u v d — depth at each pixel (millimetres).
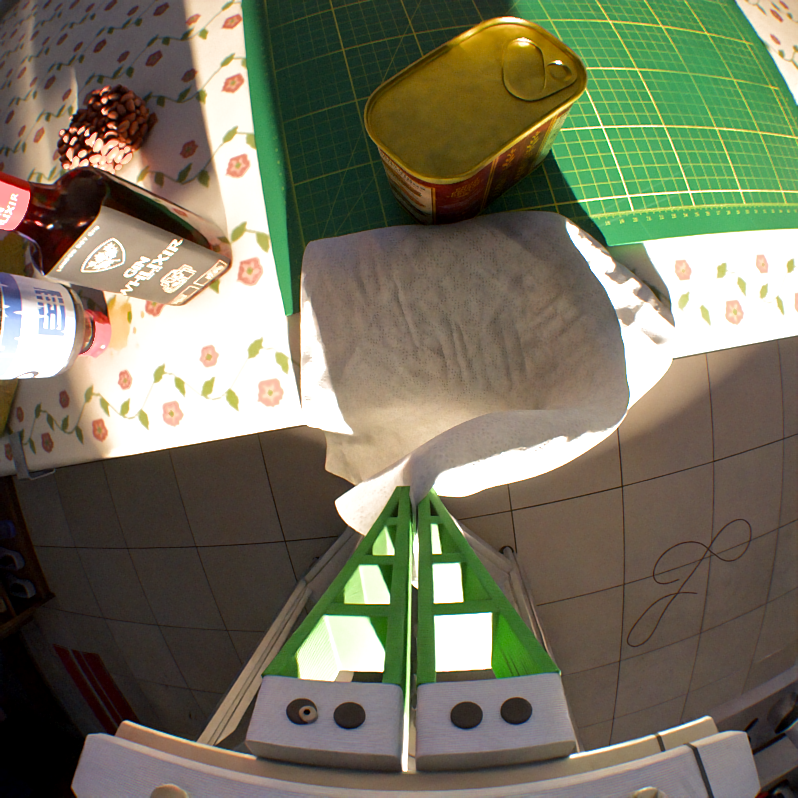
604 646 1032
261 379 251
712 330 221
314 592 926
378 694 51
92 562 1172
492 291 217
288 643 60
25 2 233
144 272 182
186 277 214
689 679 1021
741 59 186
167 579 1138
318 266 225
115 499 1127
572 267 192
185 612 1146
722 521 963
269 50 224
